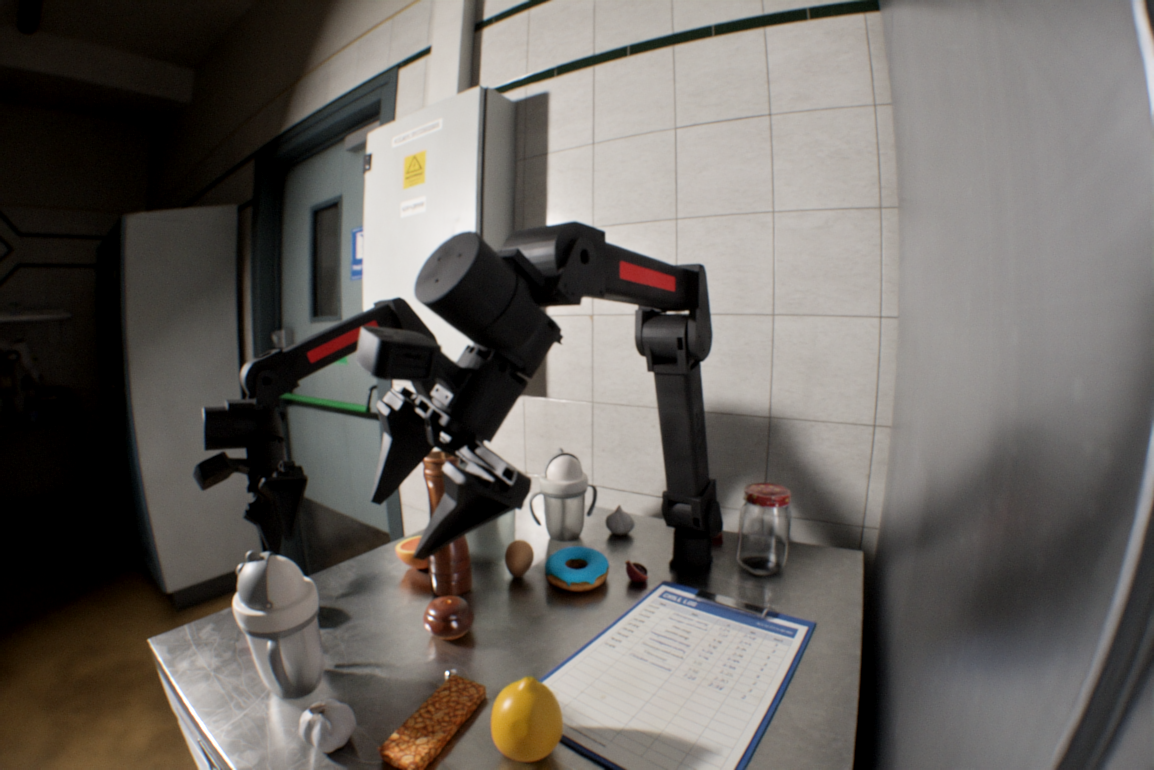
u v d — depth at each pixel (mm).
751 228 886
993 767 126
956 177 289
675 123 933
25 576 1636
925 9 311
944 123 309
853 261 803
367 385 1699
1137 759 60
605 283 428
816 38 770
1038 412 153
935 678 239
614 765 347
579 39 1014
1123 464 91
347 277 1707
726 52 858
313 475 1998
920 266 482
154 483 1645
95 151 2659
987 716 147
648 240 993
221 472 531
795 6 777
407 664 472
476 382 343
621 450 1079
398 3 1326
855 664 461
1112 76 83
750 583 662
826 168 803
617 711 412
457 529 334
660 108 943
